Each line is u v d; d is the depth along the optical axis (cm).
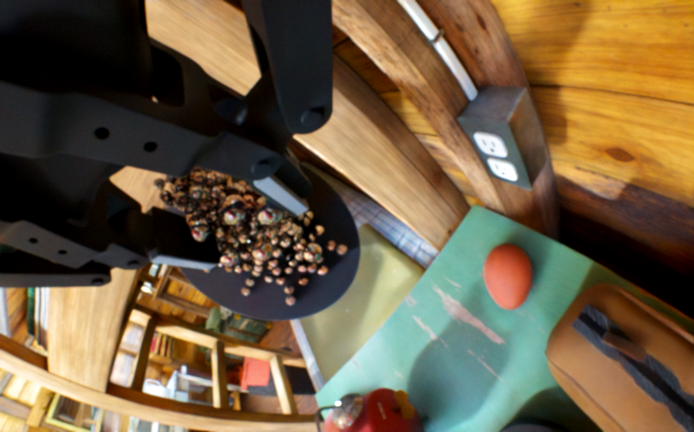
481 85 20.5
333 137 33.3
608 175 23.1
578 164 27.3
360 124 33.9
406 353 32.3
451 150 26.4
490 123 17.5
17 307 93.8
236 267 12.8
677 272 18.7
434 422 23.8
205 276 13.5
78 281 5.8
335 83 52.9
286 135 6.4
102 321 28.8
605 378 8.2
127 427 115.0
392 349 34.3
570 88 18.9
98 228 5.1
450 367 26.6
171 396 137.7
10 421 49.7
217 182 10.1
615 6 7.9
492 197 29.3
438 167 74.8
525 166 18.8
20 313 98.8
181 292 248.2
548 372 17.8
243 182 13.0
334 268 13.0
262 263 12.0
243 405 196.6
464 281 31.2
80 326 27.2
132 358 171.9
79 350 28.2
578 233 41.8
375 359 35.5
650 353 6.6
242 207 9.1
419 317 33.8
